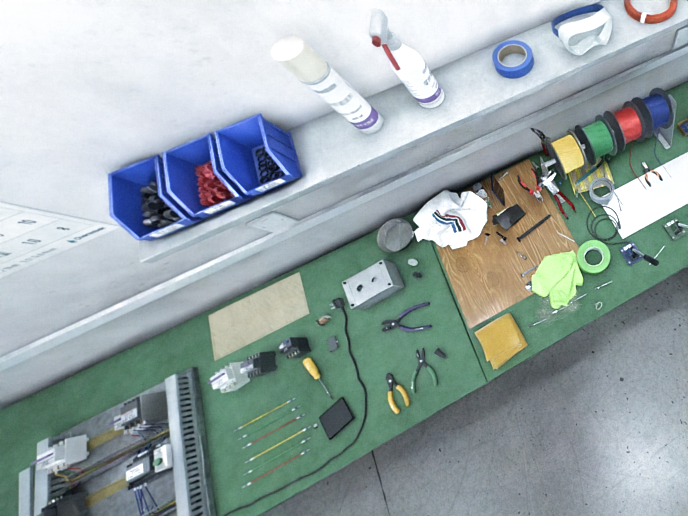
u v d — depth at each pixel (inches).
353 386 42.81
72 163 24.28
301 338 44.03
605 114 45.75
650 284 46.69
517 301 46.14
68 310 35.39
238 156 27.59
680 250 48.32
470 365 43.45
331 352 44.28
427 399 42.15
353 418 41.15
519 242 49.10
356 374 43.30
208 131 27.06
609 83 48.12
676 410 68.75
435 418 68.97
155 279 37.75
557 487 64.55
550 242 49.02
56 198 25.71
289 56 21.66
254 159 29.10
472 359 43.69
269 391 42.77
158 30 20.58
